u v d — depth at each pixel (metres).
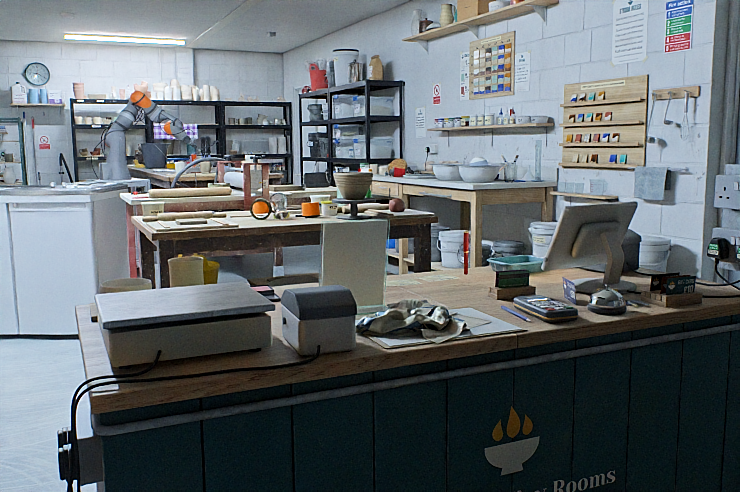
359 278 1.614
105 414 1.104
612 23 4.622
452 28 6.160
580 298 1.729
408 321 1.396
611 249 1.781
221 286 1.456
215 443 1.184
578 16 4.907
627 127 4.537
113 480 1.121
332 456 1.280
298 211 3.815
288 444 1.241
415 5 7.016
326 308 1.266
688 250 4.186
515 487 1.468
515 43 5.578
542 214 5.265
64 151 9.844
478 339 1.375
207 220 3.333
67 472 1.176
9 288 4.174
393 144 7.668
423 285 1.908
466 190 5.070
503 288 1.731
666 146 4.283
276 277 4.673
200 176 5.569
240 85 10.755
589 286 1.792
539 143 5.390
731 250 1.815
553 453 1.501
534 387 1.457
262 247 3.207
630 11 4.470
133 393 1.106
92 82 9.887
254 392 1.202
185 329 1.228
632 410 1.583
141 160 8.420
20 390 3.336
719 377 1.692
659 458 1.639
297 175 9.391
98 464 1.192
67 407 3.111
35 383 3.433
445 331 1.410
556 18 5.116
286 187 4.357
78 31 8.769
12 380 3.481
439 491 1.389
